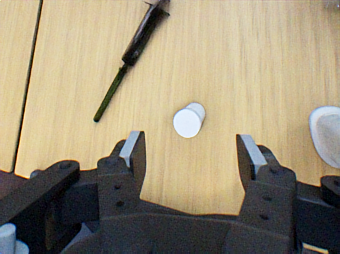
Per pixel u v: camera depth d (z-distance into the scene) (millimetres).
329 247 94
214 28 261
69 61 304
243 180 136
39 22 336
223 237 77
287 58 236
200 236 78
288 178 102
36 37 331
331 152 190
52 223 114
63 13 320
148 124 262
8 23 343
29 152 296
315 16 236
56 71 307
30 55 324
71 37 310
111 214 79
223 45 255
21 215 91
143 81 272
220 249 73
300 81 229
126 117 270
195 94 254
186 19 272
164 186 246
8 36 339
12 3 348
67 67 303
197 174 240
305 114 224
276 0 249
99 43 297
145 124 263
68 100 294
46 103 302
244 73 244
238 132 236
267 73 239
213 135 242
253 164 116
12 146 305
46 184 106
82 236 706
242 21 254
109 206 83
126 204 83
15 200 97
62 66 305
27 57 323
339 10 231
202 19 266
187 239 77
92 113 283
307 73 229
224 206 228
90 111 284
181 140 250
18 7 343
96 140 275
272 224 72
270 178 103
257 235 65
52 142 290
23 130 304
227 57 252
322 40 231
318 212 96
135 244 64
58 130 291
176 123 198
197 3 271
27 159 295
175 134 252
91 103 285
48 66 311
